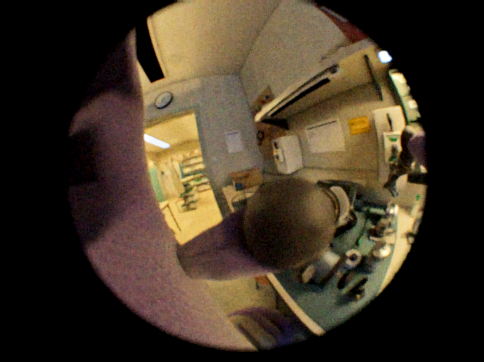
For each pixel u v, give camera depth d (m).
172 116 1.099
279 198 0.051
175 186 2.622
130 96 0.051
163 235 0.091
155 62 0.414
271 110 0.585
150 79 0.613
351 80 0.170
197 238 0.085
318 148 0.617
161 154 4.415
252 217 0.055
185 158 4.631
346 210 0.109
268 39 0.455
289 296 0.097
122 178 0.056
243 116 1.388
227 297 0.459
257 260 0.051
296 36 0.250
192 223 2.065
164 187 4.450
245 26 0.343
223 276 0.051
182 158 4.517
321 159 0.621
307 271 0.064
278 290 0.124
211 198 3.667
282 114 0.698
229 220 0.074
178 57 0.563
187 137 3.998
